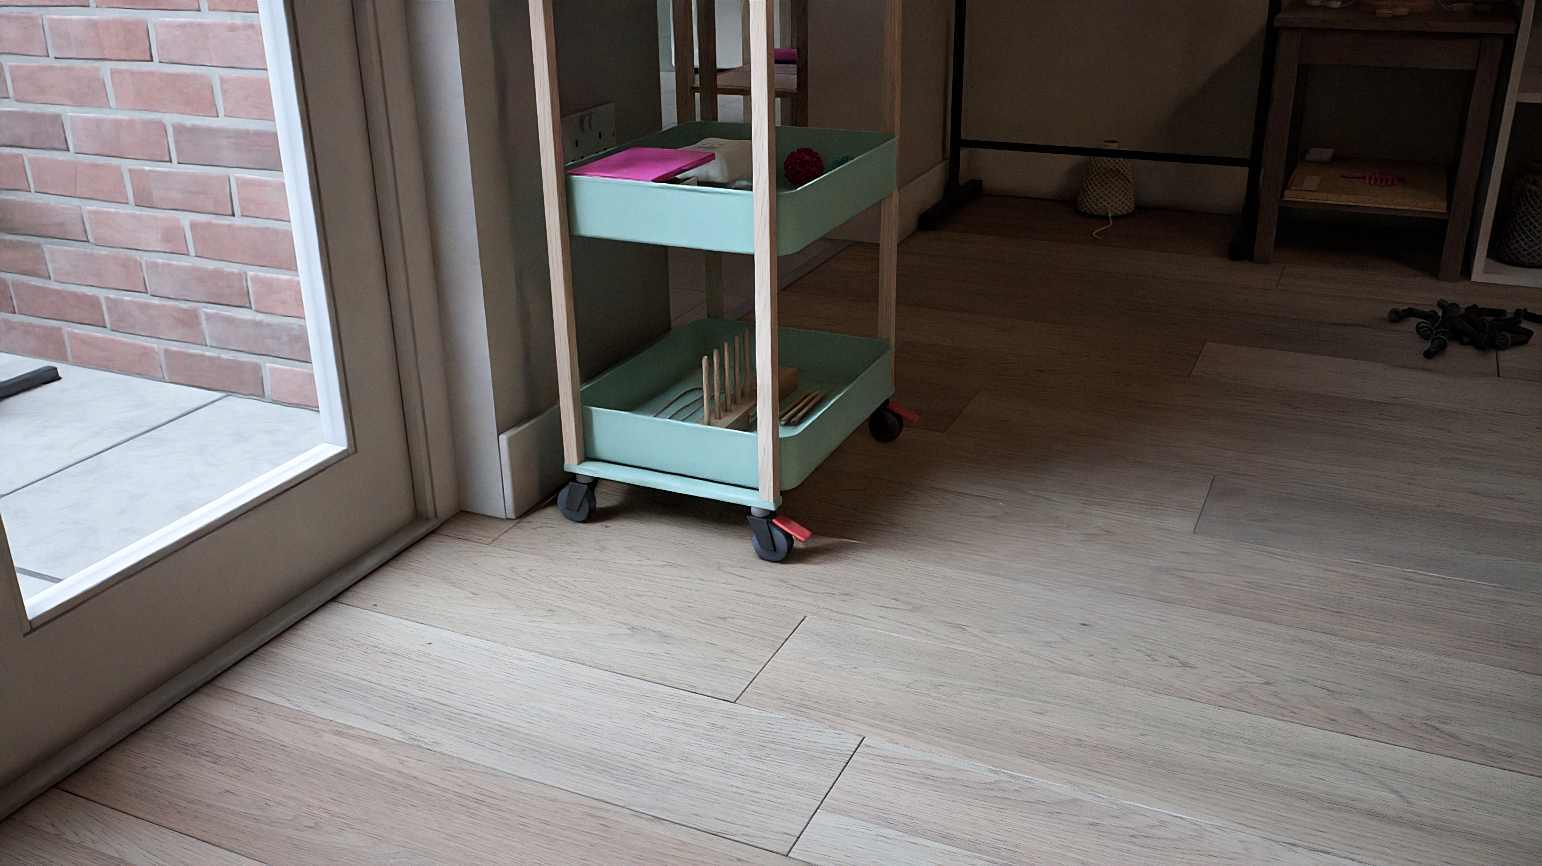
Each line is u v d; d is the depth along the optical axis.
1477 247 2.685
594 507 1.776
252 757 1.320
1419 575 1.617
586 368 1.924
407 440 1.735
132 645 1.381
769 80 1.447
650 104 1.977
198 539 1.444
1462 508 1.778
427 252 1.674
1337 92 3.055
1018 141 3.399
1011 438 2.014
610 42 1.854
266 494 1.526
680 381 2.011
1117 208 3.202
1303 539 1.704
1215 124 3.189
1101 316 2.542
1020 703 1.384
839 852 1.181
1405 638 1.488
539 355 1.809
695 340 2.059
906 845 1.188
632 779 1.279
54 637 1.294
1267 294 2.652
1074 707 1.376
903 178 3.050
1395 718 1.350
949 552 1.688
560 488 1.878
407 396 1.704
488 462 1.770
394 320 1.668
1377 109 3.033
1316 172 2.917
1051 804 1.236
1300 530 1.727
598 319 1.934
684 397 1.950
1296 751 1.303
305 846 1.199
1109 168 3.182
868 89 2.930
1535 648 1.465
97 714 1.354
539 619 1.553
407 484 1.748
